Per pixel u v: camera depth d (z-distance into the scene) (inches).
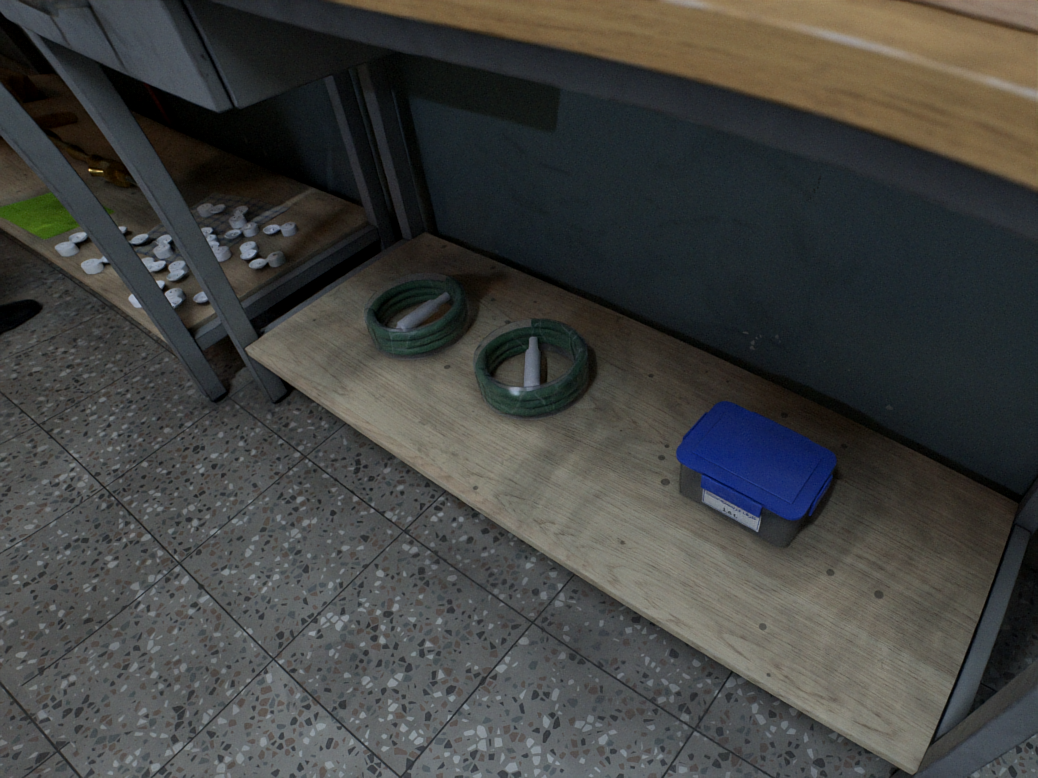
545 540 35.24
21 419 47.17
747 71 10.18
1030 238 11.02
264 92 22.98
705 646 31.88
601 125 38.83
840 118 9.90
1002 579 35.25
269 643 36.87
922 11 10.47
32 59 75.80
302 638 37.26
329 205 57.27
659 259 44.14
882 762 34.55
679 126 35.97
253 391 50.16
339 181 59.41
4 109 31.44
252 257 50.69
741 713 36.14
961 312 34.15
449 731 34.55
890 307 36.61
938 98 8.83
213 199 58.07
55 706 33.44
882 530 36.64
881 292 36.28
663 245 43.07
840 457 39.89
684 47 10.45
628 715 35.79
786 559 35.19
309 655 36.63
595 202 43.67
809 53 9.41
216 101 21.94
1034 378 34.09
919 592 34.21
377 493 44.34
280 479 44.66
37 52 75.89
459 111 44.40
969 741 23.62
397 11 13.21
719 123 13.00
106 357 52.26
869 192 32.51
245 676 35.44
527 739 34.60
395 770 32.95
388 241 57.06
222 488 43.88
